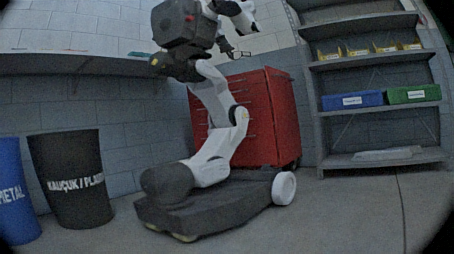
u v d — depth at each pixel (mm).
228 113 1129
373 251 444
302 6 1527
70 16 1175
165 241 757
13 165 645
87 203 861
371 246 477
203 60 974
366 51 1120
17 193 624
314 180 1373
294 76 1784
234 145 1133
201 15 935
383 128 1387
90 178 903
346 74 1520
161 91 1832
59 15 1102
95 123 1361
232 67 2129
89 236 758
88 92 1333
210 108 1153
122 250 662
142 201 830
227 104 1133
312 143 1754
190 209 761
